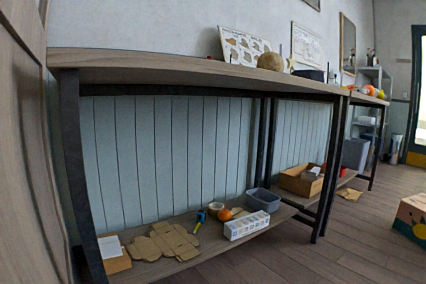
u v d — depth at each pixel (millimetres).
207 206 1223
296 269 973
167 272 760
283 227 1361
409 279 760
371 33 2811
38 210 398
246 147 1460
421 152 2561
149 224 1079
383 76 2651
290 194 1503
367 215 1449
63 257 588
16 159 288
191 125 1170
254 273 959
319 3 1696
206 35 1112
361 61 2604
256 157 1543
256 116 1461
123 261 737
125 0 821
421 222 1016
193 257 846
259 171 1487
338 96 986
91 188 904
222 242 969
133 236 964
